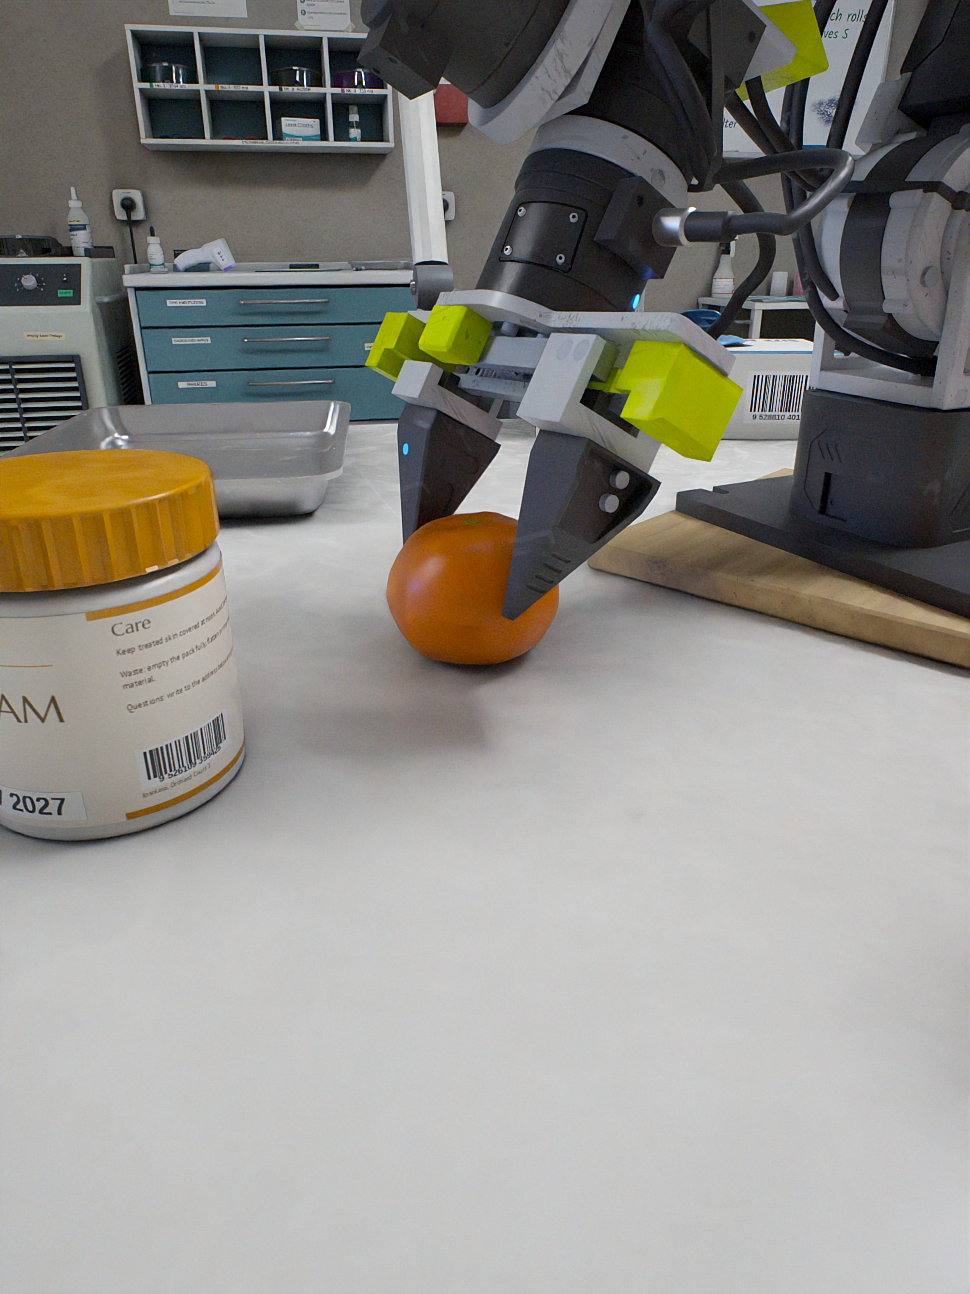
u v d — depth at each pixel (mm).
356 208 2718
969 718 286
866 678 313
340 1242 135
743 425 709
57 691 209
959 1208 140
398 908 205
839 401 390
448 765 262
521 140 2735
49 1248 135
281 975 186
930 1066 164
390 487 576
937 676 315
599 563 418
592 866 218
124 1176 145
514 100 266
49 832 226
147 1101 158
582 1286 129
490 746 272
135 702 217
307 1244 135
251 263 2667
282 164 2632
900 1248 134
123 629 210
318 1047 169
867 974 185
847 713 290
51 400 2255
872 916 201
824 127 2888
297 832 232
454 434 340
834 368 413
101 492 209
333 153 2647
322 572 422
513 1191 143
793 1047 168
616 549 410
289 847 226
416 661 329
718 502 448
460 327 299
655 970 186
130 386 2610
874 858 220
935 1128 152
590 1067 164
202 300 2244
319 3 2493
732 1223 138
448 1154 149
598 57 262
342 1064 165
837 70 2827
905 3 2799
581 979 184
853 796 245
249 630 357
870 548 377
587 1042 169
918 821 235
